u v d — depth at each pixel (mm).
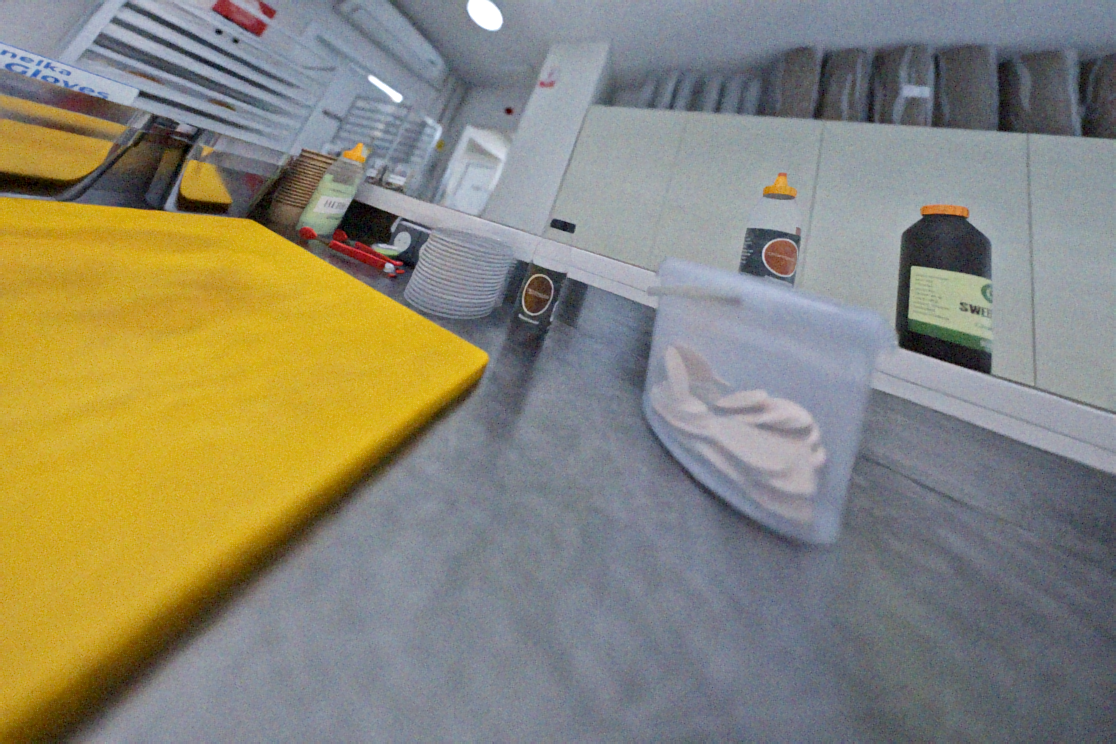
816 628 131
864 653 127
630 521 157
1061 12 1002
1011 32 1106
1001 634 154
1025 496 267
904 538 206
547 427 212
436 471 153
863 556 179
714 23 1443
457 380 211
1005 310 866
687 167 1357
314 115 1438
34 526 83
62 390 123
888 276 983
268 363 173
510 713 85
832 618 137
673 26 1533
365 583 103
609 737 86
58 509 88
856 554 179
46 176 340
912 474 294
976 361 315
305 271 332
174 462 109
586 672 97
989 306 327
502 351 311
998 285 887
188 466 109
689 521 168
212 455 115
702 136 1380
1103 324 795
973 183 983
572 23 1724
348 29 1871
